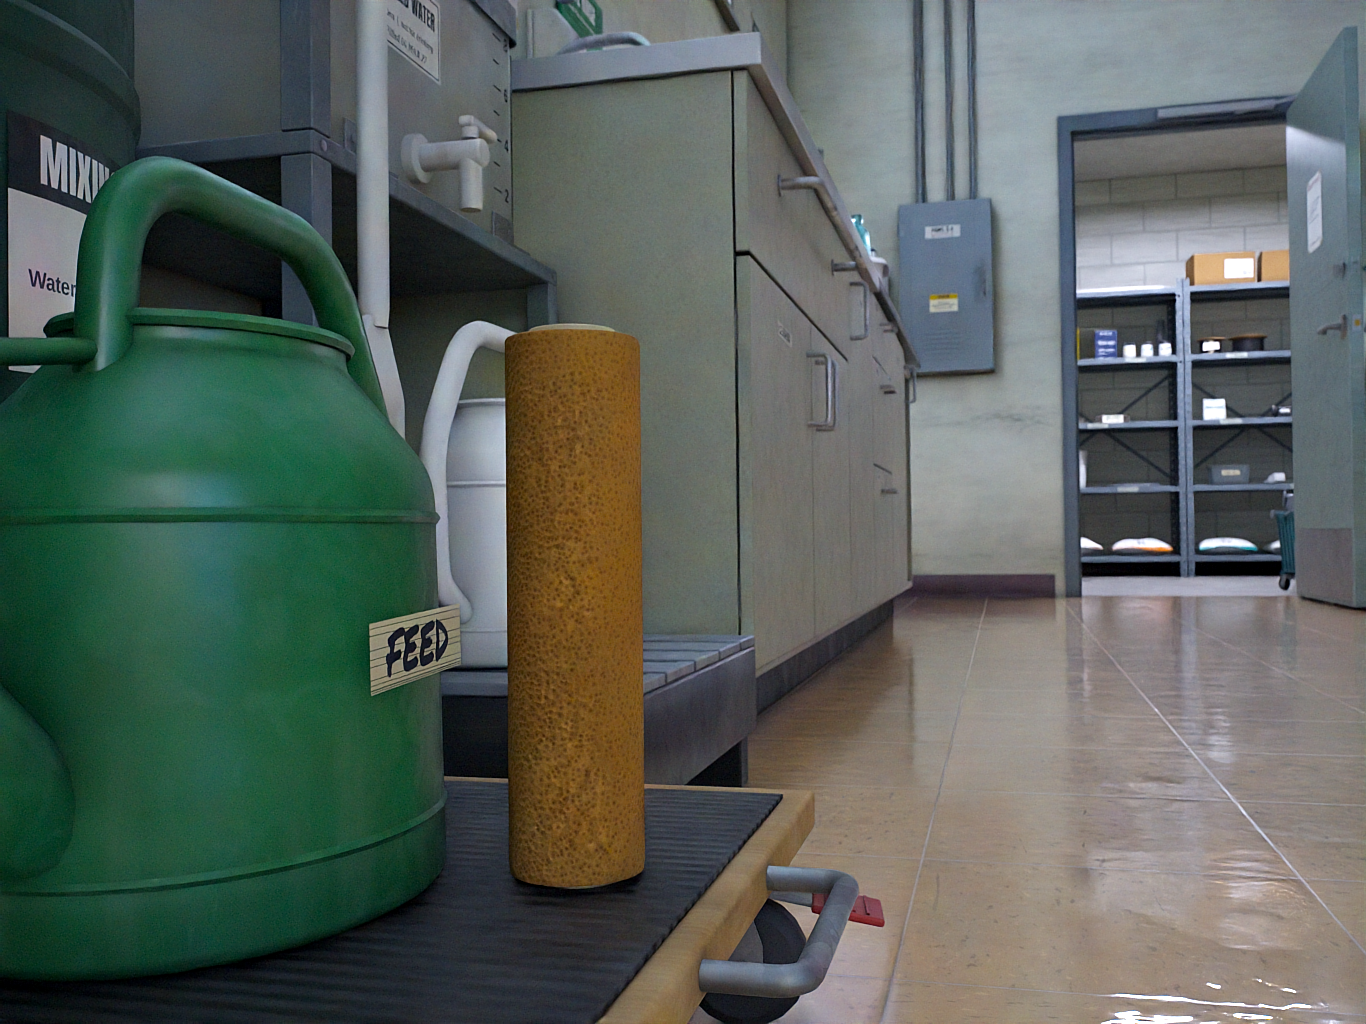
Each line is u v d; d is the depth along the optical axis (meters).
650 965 0.459
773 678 2.133
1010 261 5.518
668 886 0.551
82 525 0.436
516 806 0.551
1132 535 8.117
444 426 1.059
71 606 0.435
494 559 1.102
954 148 5.585
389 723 0.509
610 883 0.556
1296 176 5.060
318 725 0.474
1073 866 1.063
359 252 0.999
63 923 0.430
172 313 0.483
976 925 0.906
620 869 0.546
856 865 1.074
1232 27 5.301
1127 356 7.734
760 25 5.139
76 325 0.476
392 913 0.516
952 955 0.842
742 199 1.525
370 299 0.994
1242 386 7.963
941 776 1.463
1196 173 8.047
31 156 0.633
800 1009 0.750
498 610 1.100
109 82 0.694
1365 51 5.172
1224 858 1.083
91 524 0.436
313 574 0.476
